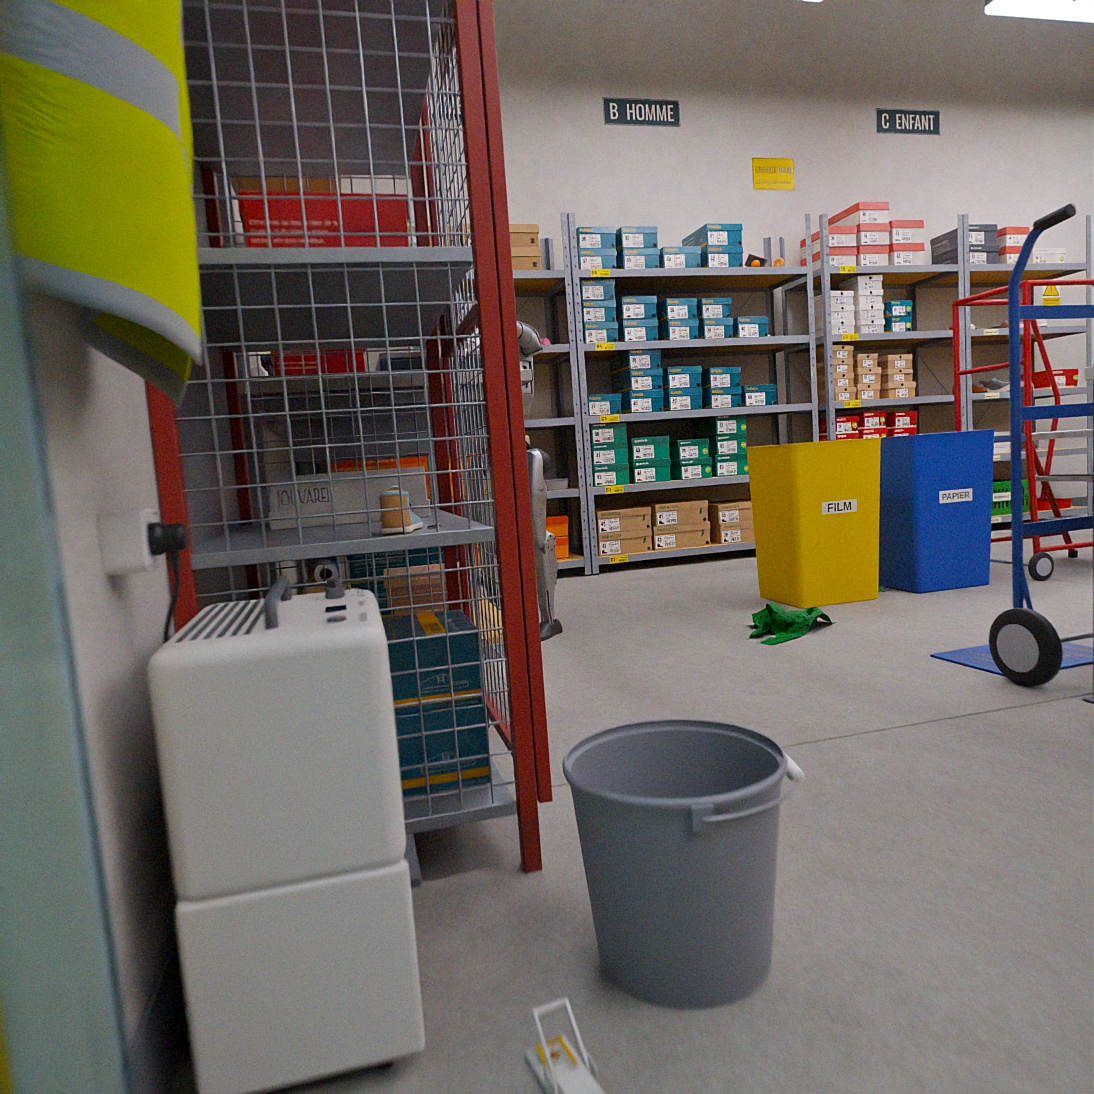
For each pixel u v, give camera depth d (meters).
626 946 0.962
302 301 1.376
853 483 3.211
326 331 1.670
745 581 3.983
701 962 0.932
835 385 4.880
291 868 0.811
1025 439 3.385
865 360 4.925
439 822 1.250
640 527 4.660
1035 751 1.627
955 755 1.636
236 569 1.724
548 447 4.948
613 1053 0.884
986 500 3.378
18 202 0.629
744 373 5.230
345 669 0.808
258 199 1.211
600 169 4.888
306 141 1.680
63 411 0.767
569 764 1.051
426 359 1.962
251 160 1.115
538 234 4.827
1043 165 5.666
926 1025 0.892
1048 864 1.203
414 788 1.334
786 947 1.049
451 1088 0.851
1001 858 1.229
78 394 0.816
